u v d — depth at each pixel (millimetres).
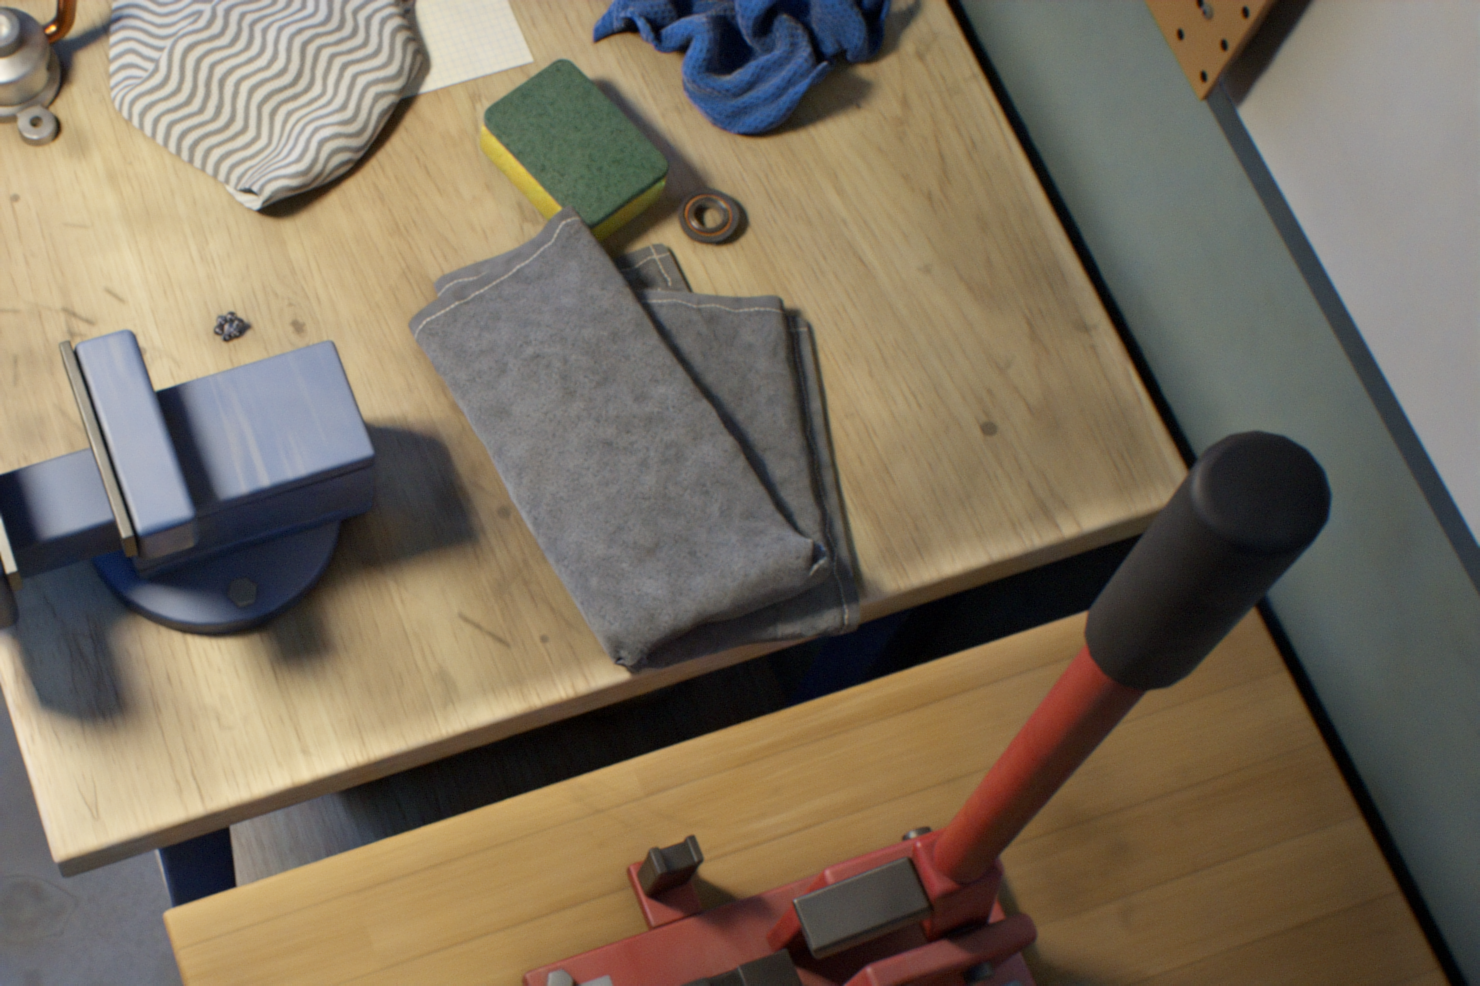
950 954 959
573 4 1309
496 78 1290
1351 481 1090
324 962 1106
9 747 2083
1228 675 1165
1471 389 982
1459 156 944
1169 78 1138
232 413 1110
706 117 1279
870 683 1162
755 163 1272
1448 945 1129
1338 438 1089
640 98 1286
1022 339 1234
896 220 1260
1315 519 504
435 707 1154
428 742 1148
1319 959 1112
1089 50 1204
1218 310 1158
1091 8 1189
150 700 1153
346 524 1190
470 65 1292
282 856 1797
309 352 1123
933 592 1201
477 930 1113
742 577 1139
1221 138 1109
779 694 1850
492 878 1122
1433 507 1033
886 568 1184
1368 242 1021
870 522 1194
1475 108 925
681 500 1161
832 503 1192
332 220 1255
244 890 1119
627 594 1140
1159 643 569
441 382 1220
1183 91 1129
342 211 1258
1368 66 983
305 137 1247
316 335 1230
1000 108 1288
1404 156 978
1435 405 1009
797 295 1242
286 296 1238
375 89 1260
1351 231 1031
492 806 1136
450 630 1169
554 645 1166
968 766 1146
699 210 1260
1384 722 1125
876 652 1493
